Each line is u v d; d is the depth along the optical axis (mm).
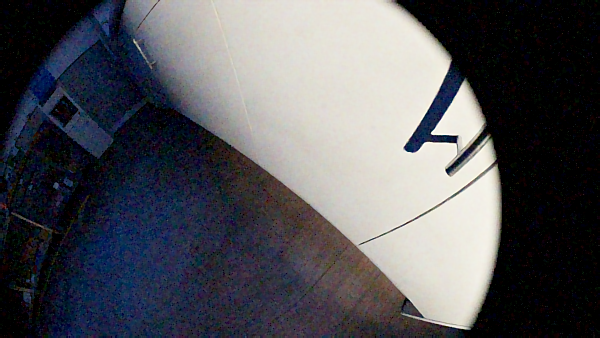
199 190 759
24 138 490
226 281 569
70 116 768
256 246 599
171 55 334
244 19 127
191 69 343
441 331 219
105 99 1135
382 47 62
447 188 90
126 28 294
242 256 595
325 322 434
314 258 534
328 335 410
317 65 135
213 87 355
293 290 507
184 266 626
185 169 839
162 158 937
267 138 376
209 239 650
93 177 1194
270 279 540
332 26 78
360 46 78
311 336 424
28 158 472
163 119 1178
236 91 305
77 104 767
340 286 472
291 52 142
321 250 539
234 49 195
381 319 374
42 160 578
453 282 110
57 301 728
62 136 910
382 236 261
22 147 508
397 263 257
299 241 570
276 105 256
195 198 746
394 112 105
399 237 214
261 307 507
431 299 179
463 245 84
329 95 160
